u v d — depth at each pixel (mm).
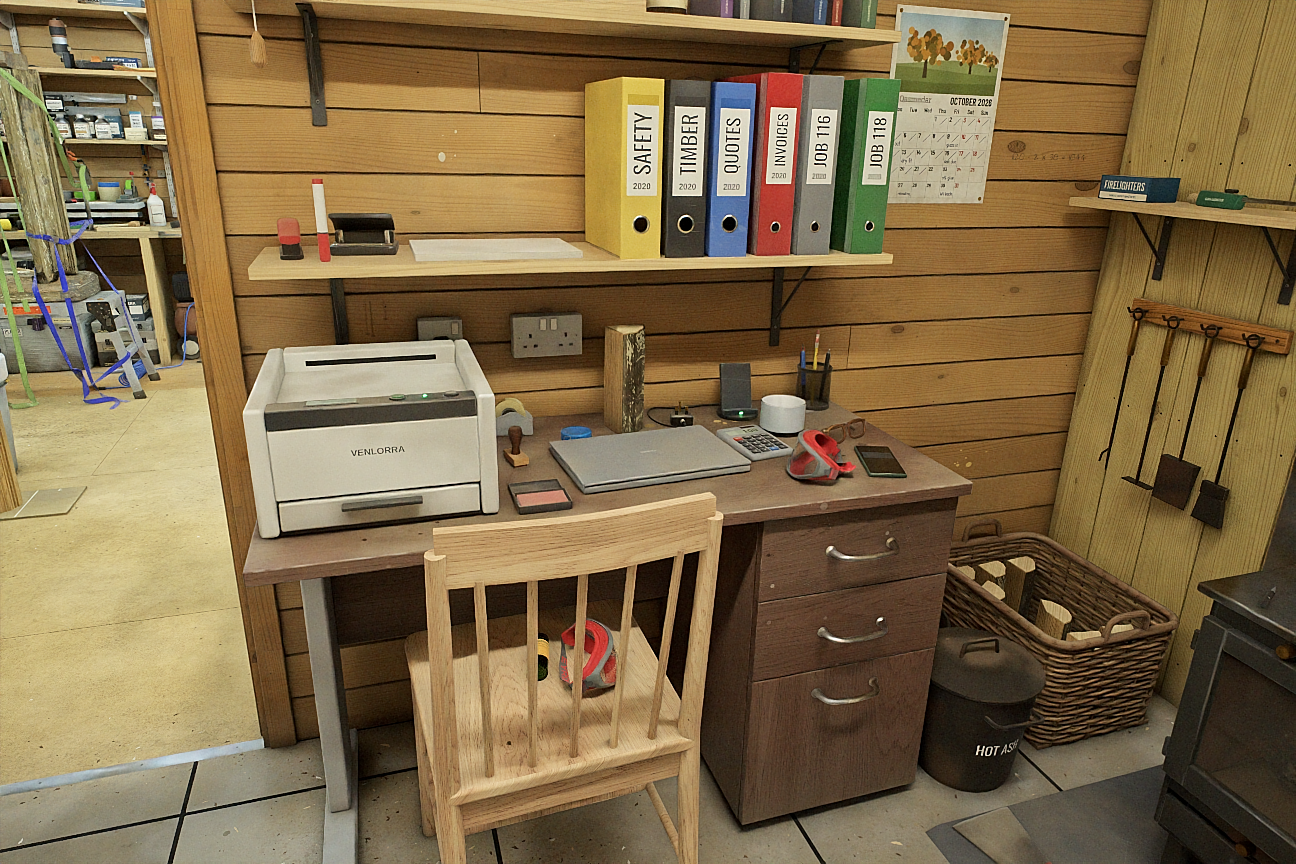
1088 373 2301
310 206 1585
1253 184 1832
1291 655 1293
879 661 1660
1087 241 2195
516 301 1767
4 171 4730
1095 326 2266
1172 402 2063
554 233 1750
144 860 1605
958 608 2174
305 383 1454
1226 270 1906
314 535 1294
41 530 2883
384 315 1691
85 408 4117
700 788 1819
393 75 1559
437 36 1562
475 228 1693
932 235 2039
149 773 1820
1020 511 2429
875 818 1751
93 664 2180
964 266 2097
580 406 1889
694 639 1221
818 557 1527
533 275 1761
